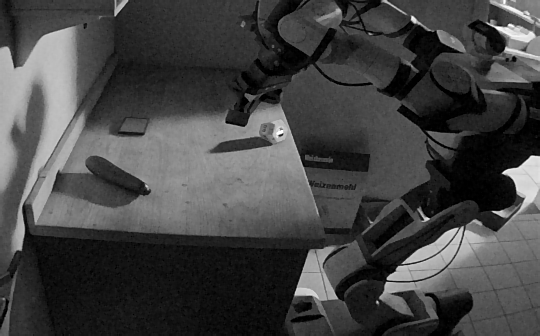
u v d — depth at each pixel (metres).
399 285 2.027
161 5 2.012
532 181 2.904
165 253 1.109
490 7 4.412
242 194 1.213
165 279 1.154
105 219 1.095
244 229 1.082
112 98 1.745
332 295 1.983
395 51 2.067
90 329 1.276
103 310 1.228
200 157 1.377
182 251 1.104
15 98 0.947
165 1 2.002
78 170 1.285
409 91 0.799
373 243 1.346
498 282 1.983
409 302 1.577
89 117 1.591
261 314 1.216
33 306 1.121
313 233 1.073
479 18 1.932
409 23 1.229
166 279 1.154
